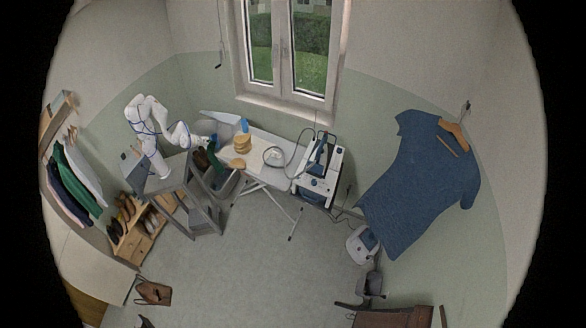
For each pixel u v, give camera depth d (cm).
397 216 90.5
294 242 165.3
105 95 78.9
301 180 92.2
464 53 46.5
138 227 120.9
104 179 92.0
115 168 106.1
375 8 62.7
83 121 58.7
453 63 54.3
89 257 47.0
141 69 112.5
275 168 113.0
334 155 104.6
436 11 44.8
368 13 66.3
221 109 173.5
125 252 96.0
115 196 107.8
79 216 42.0
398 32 64.3
